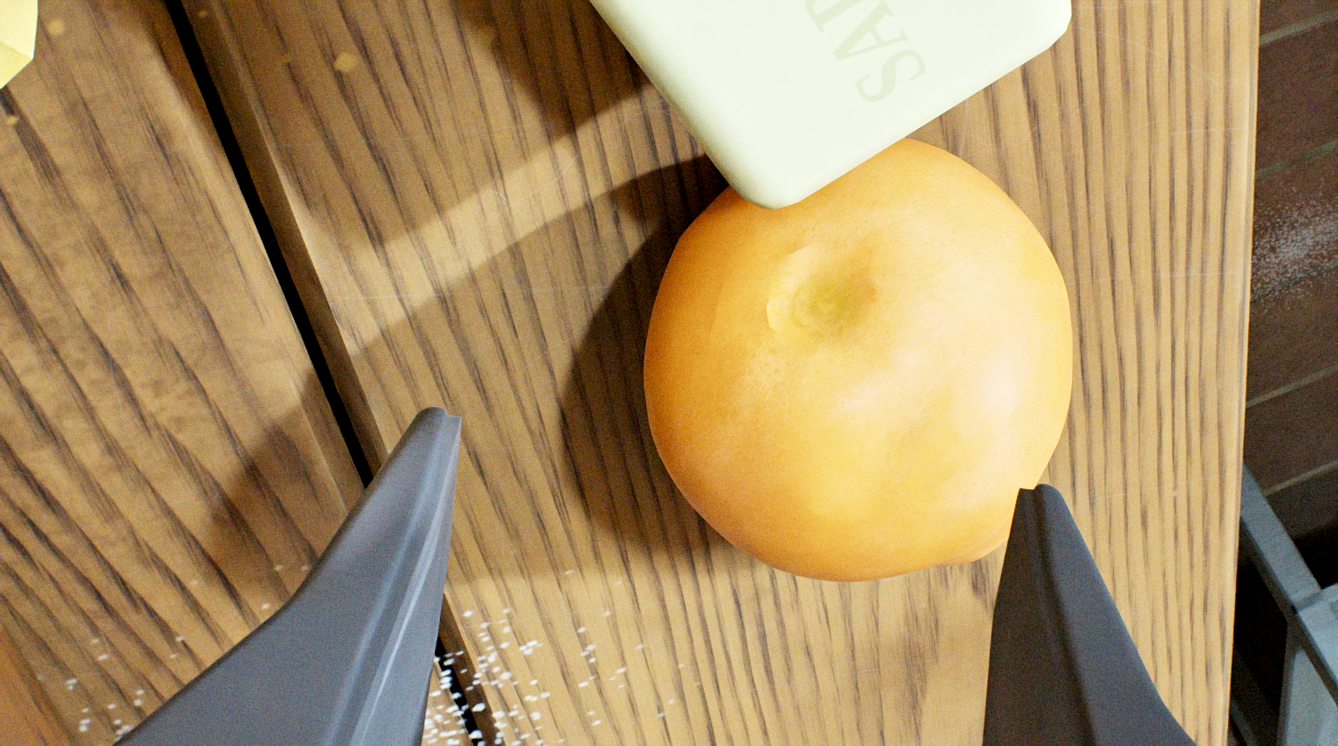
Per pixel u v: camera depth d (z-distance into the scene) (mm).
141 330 403
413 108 389
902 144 405
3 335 392
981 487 392
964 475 389
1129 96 445
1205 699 620
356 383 430
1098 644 171
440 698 509
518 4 381
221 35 366
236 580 456
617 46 394
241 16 364
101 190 378
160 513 436
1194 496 549
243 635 469
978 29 358
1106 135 450
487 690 509
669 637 517
